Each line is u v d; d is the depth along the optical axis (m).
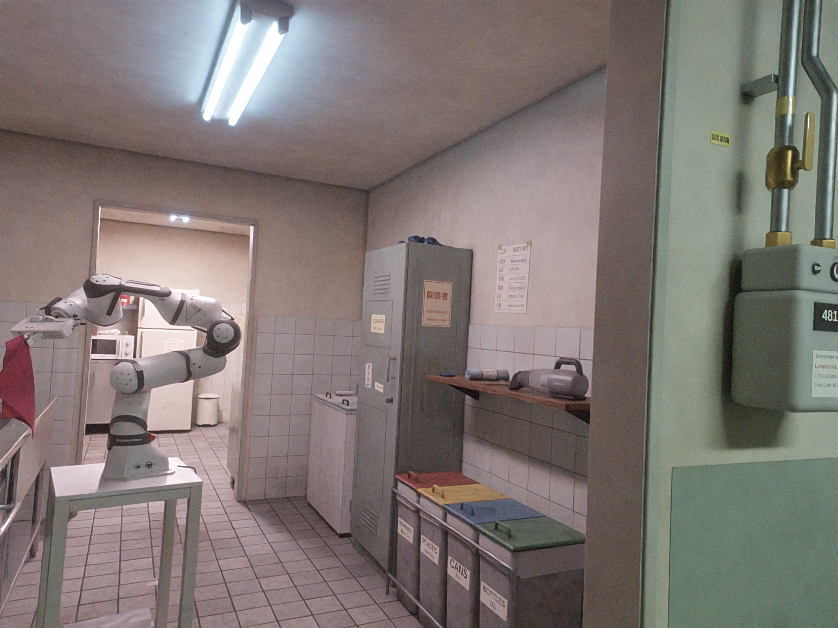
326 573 3.172
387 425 3.149
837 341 1.001
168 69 2.670
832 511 1.213
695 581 1.046
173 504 2.279
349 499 3.704
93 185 3.950
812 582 1.183
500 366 2.941
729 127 1.088
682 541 1.033
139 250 7.163
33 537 3.027
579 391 2.193
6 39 2.492
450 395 3.185
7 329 3.746
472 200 3.291
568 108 2.599
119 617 2.131
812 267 0.982
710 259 1.068
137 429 2.018
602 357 1.089
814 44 1.124
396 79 2.628
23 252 3.785
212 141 3.702
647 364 0.997
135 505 4.156
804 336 0.966
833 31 1.216
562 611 2.153
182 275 7.368
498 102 2.828
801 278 0.977
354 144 3.594
